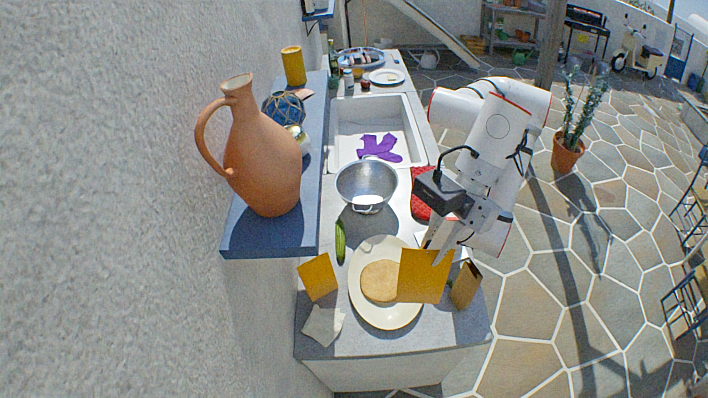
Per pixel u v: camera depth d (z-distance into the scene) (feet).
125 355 0.783
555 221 6.995
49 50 0.502
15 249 0.428
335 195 4.329
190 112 1.423
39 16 0.420
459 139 9.493
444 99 1.841
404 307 3.120
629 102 11.018
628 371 3.991
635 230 6.318
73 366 0.537
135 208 0.982
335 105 5.981
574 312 5.313
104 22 0.718
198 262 1.428
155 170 1.126
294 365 2.905
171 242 1.211
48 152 0.562
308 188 1.928
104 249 0.792
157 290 1.059
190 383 1.131
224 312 1.630
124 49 0.863
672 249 5.567
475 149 1.502
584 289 5.608
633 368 3.981
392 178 4.023
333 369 3.439
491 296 5.968
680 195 6.756
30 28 0.401
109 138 0.838
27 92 0.454
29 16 0.381
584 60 14.400
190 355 1.195
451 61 13.642
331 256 3.676
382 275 3.383
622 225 6.522
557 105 10.693
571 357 4.672
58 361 0.487
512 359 4.972
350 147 5.900
